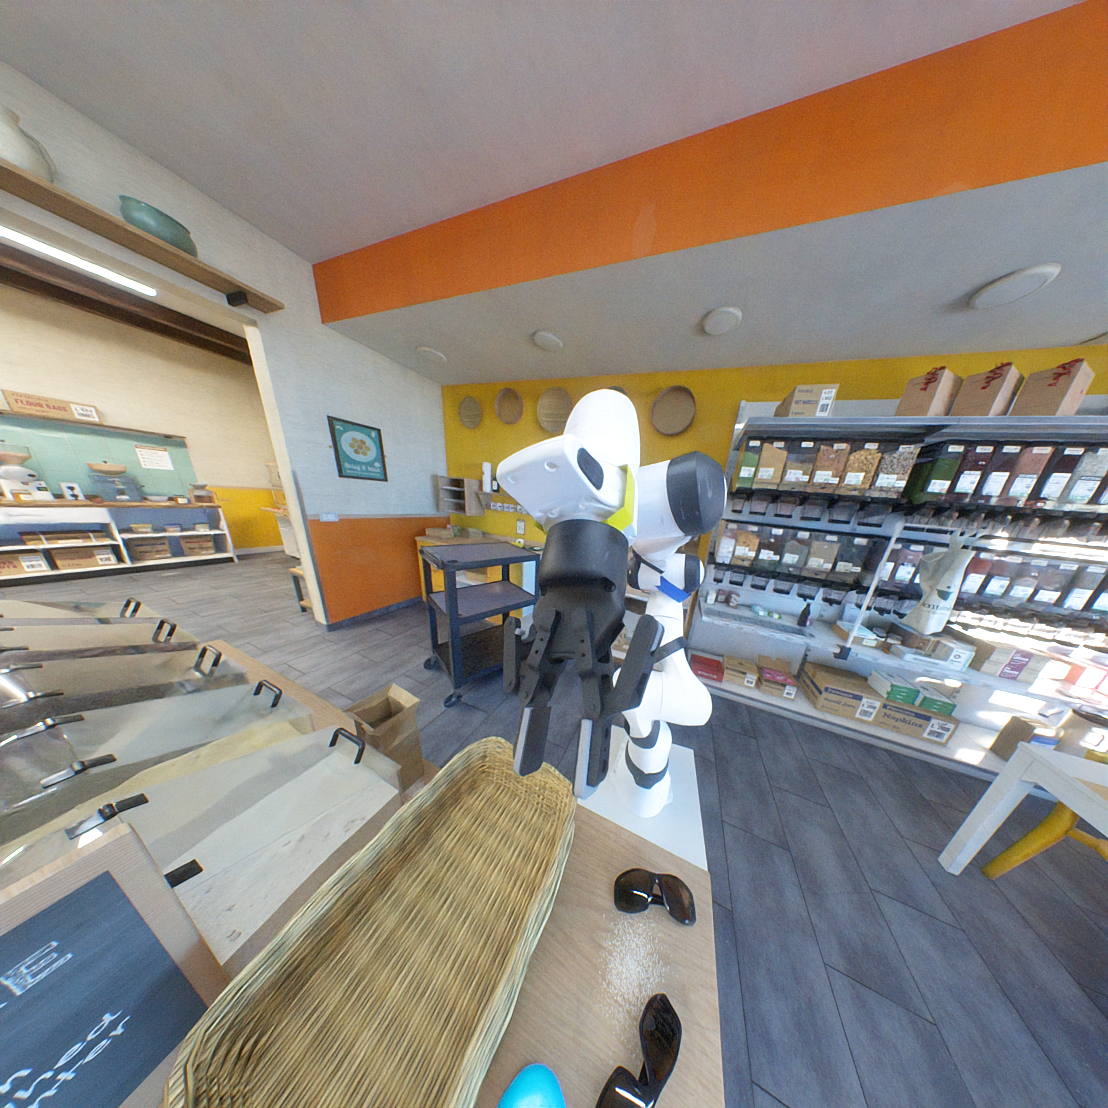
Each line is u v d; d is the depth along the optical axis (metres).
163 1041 0.242
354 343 2.135
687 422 2.115
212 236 1.477
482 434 2.838
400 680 1.845
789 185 0.950
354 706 0.593
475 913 0.335
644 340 1.727
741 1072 0.664
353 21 0.838
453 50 0.873
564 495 0.171
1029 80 0.740
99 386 2.901
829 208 0.929
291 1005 0.263
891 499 1.340
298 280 1.799
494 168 1.180
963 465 1.270
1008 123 0.767
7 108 0.973
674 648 0.608
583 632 0.161
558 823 0.424
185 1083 0.190
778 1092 0.645
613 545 0.182
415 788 0.645
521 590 2.123
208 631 2.149
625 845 0.473
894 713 1.692
